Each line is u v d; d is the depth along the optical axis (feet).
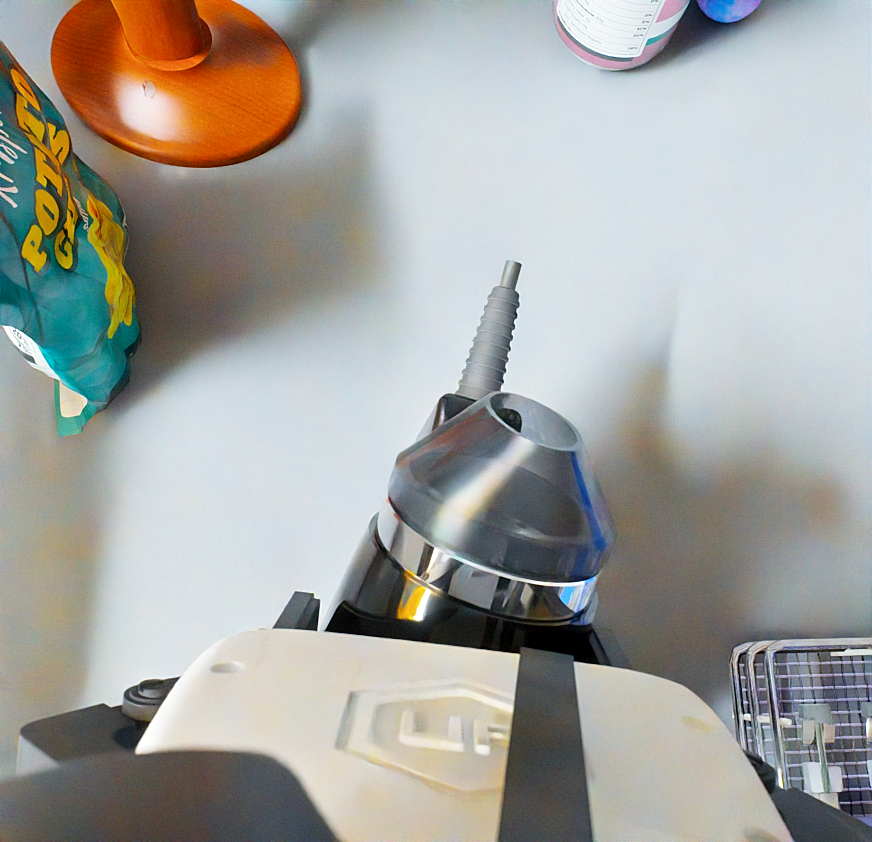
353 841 0.351
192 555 1.282
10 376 1.333
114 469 1.307
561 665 0.560
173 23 1.311
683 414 1.401
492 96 1.533
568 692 0.503
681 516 1.356
